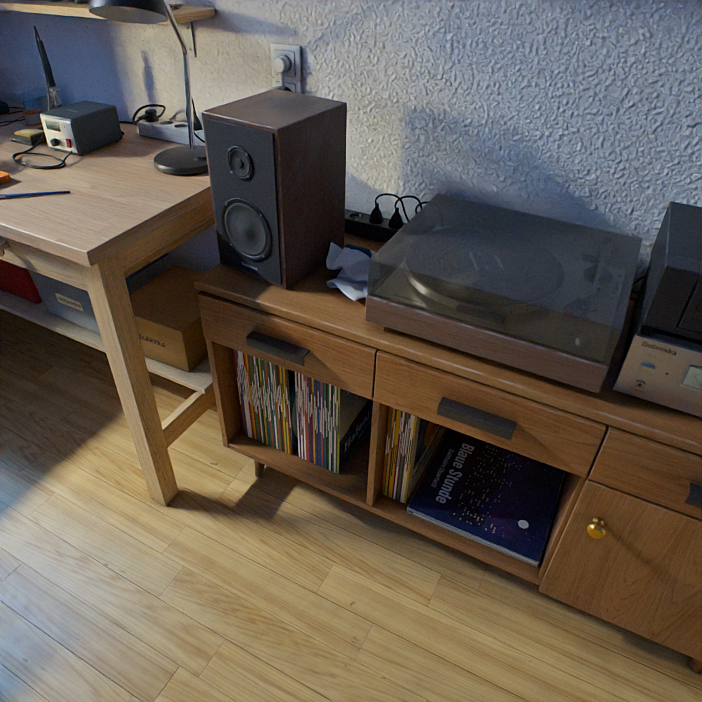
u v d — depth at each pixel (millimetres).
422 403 1088
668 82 1005
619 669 1223
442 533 1324
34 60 1723
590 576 1126
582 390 963
